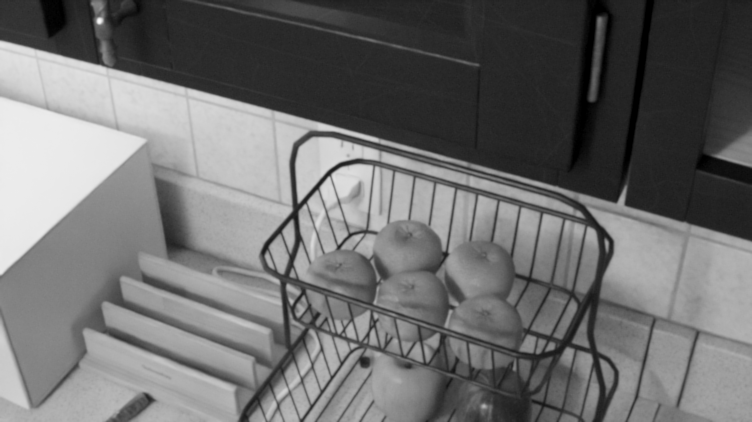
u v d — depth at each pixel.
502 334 0.832
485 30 0.566
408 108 0.621
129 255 1.188
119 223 1.153
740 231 0.586
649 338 1.058
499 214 1.066
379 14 0.602
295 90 0.653
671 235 0.983
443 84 0.600
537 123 0.585
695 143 0.568
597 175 0.611
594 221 0.784
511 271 0.896
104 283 1.157
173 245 1.308
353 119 0.673
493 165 0.642
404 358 0.868
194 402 1.092
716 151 0.591
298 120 1.118
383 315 0.870
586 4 0.529
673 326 1.038
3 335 1.021
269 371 1.124
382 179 1.112
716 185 0.577
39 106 1.305
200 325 1.140
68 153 1.143
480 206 1.072
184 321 1.150
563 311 0.910
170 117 1.206
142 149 1.155
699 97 0.551
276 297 1.232
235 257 1.268
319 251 1.193
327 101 0.647
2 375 1.072
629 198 0.610
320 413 1.078
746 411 1.039
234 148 1.187
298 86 0.650
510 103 0.586
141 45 0.692
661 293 1.028
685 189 0.588
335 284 0.880
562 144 0.585
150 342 1.139
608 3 0.544
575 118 0.573
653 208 0.606
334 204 1.097
